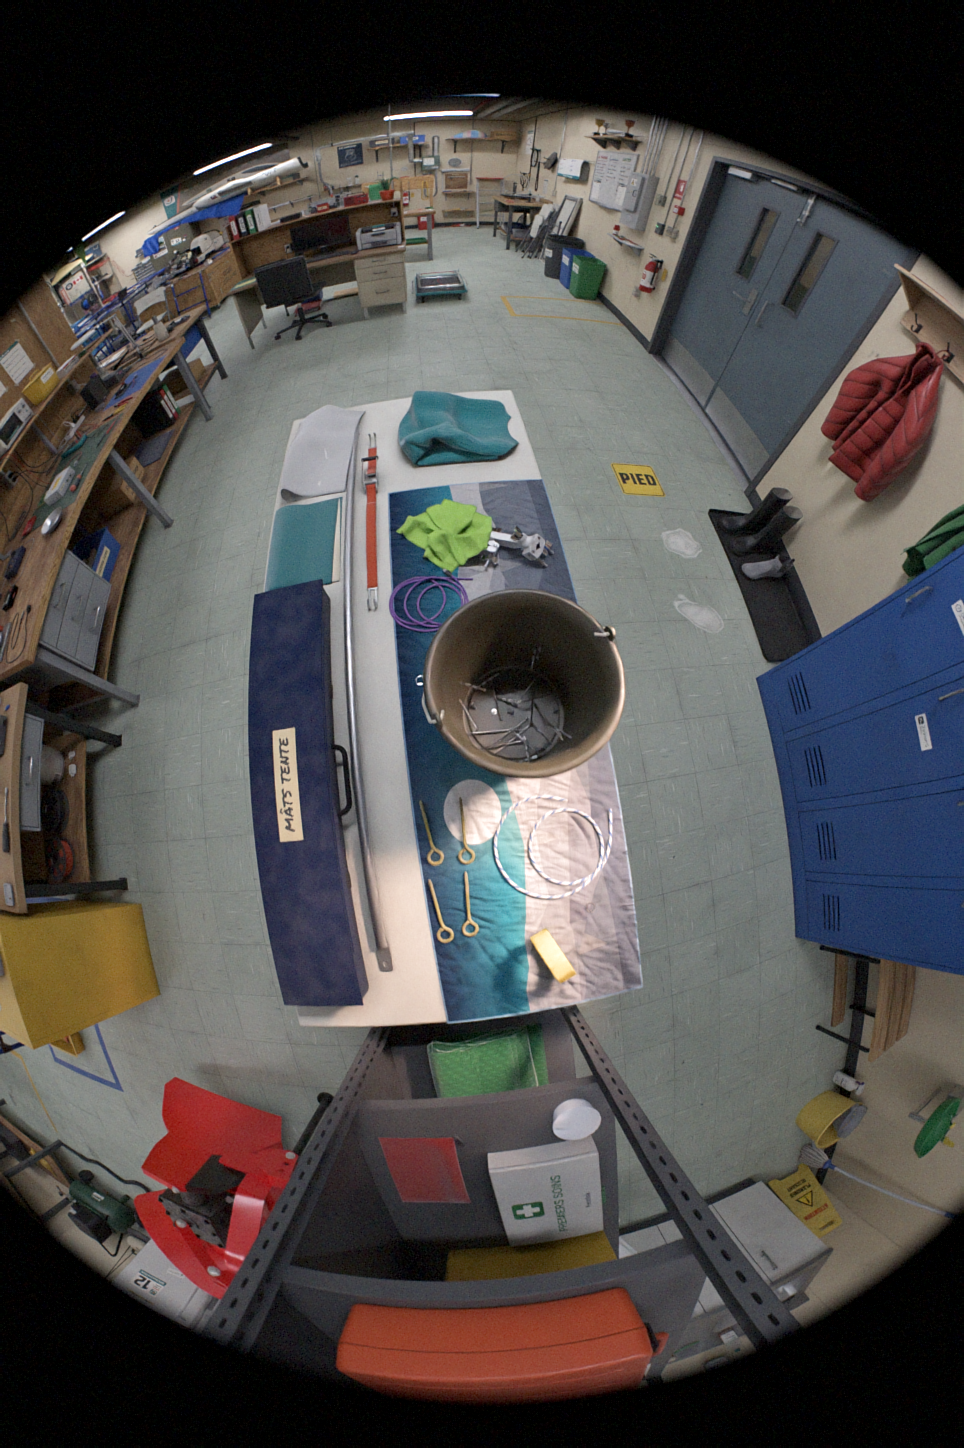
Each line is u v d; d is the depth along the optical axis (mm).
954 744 736
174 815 1525
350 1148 519
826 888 1359
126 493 1498
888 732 1016
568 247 2150
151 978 1339
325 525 975
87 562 1423
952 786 750
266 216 970
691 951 1529
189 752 1579
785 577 1863
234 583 1733
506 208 2391
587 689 781
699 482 1984
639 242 1505
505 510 1003
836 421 1016
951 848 744
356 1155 526
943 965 694
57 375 696
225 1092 1288
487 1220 520
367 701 896
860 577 1365
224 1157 784
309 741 794
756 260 870
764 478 1787
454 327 2251
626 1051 1439
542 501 1015
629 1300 136
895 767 995
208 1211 562
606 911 838
